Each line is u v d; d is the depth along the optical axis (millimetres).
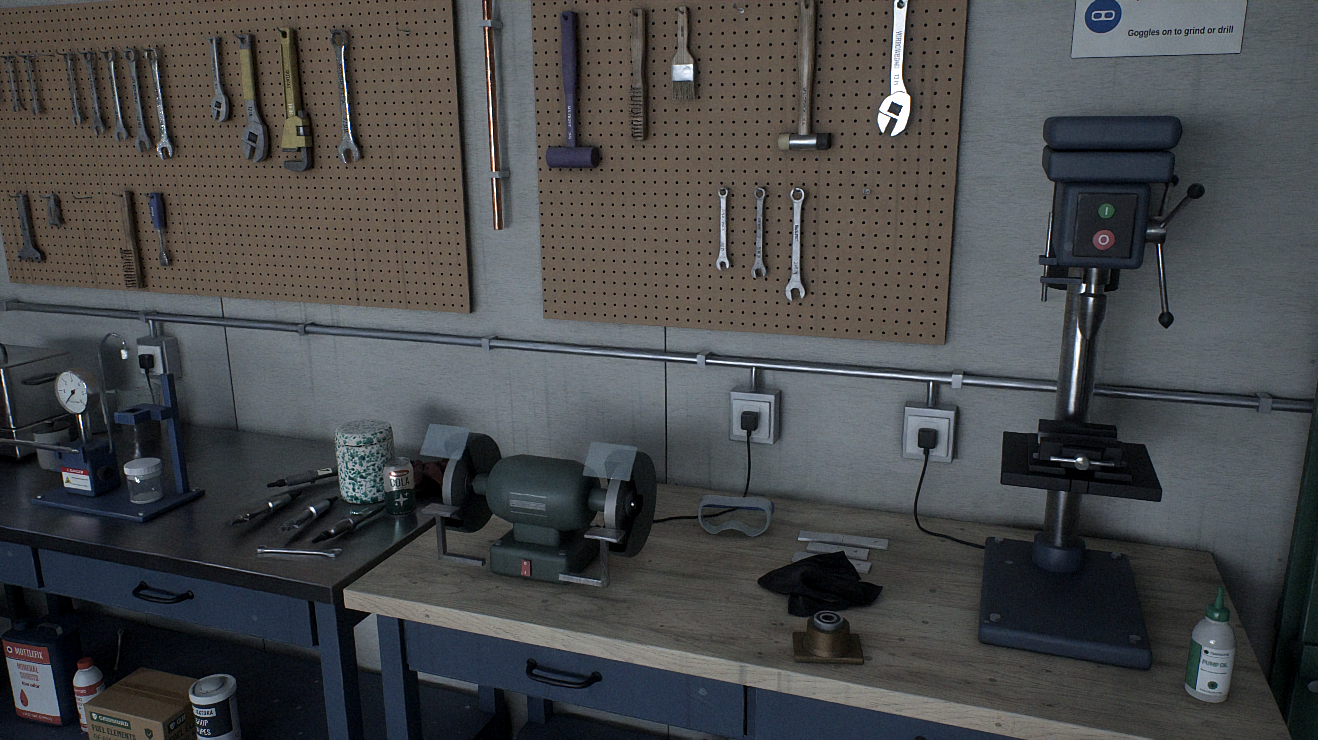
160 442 2634
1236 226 1769
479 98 2233
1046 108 1830
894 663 1533
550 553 1799
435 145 2273
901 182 1930
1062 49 1798
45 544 2059
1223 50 1710
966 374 1999
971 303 1962
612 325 2253
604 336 2267
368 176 2358
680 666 1579
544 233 2230
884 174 1938
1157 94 1762
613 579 1823
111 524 2096
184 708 2366
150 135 2561
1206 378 1846
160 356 2697
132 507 2157
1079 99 1808
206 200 2548
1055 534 1759
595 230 2184
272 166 2449
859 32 1890
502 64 2193
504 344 2319
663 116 2067
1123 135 1388
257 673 2738
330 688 1931
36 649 2455
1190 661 1436
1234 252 1780
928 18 1842
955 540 1970
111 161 2629
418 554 1936
